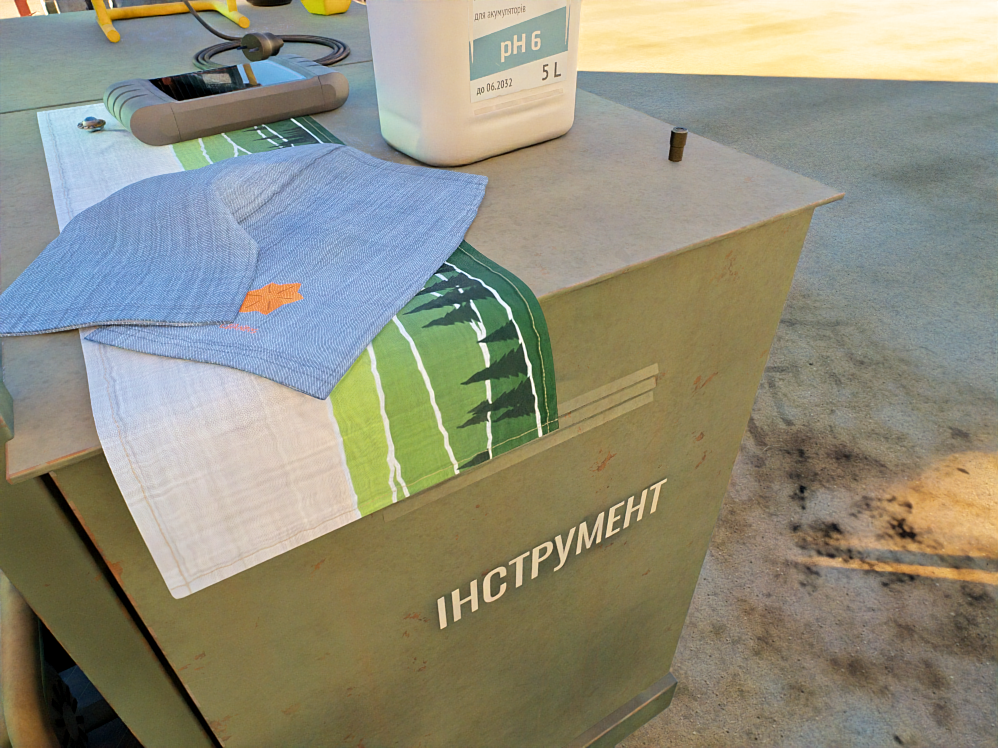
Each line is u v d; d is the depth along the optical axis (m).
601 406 0.557
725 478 0.782
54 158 0.623
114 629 0.423
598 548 0.702
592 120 0.711
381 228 0.494
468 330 0.402
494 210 0.532
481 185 0.562
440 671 0.661
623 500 0.674
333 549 0.475
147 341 0.382
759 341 0.647
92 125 0.669
